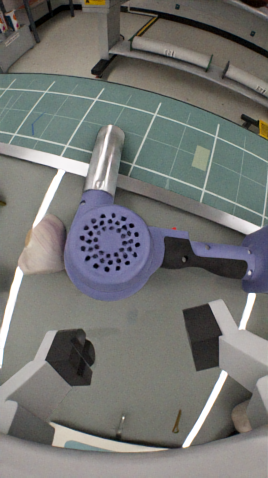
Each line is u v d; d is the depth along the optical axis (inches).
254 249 7.73
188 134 10.64
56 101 10.40
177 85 54.67
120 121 10.42
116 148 8.58
